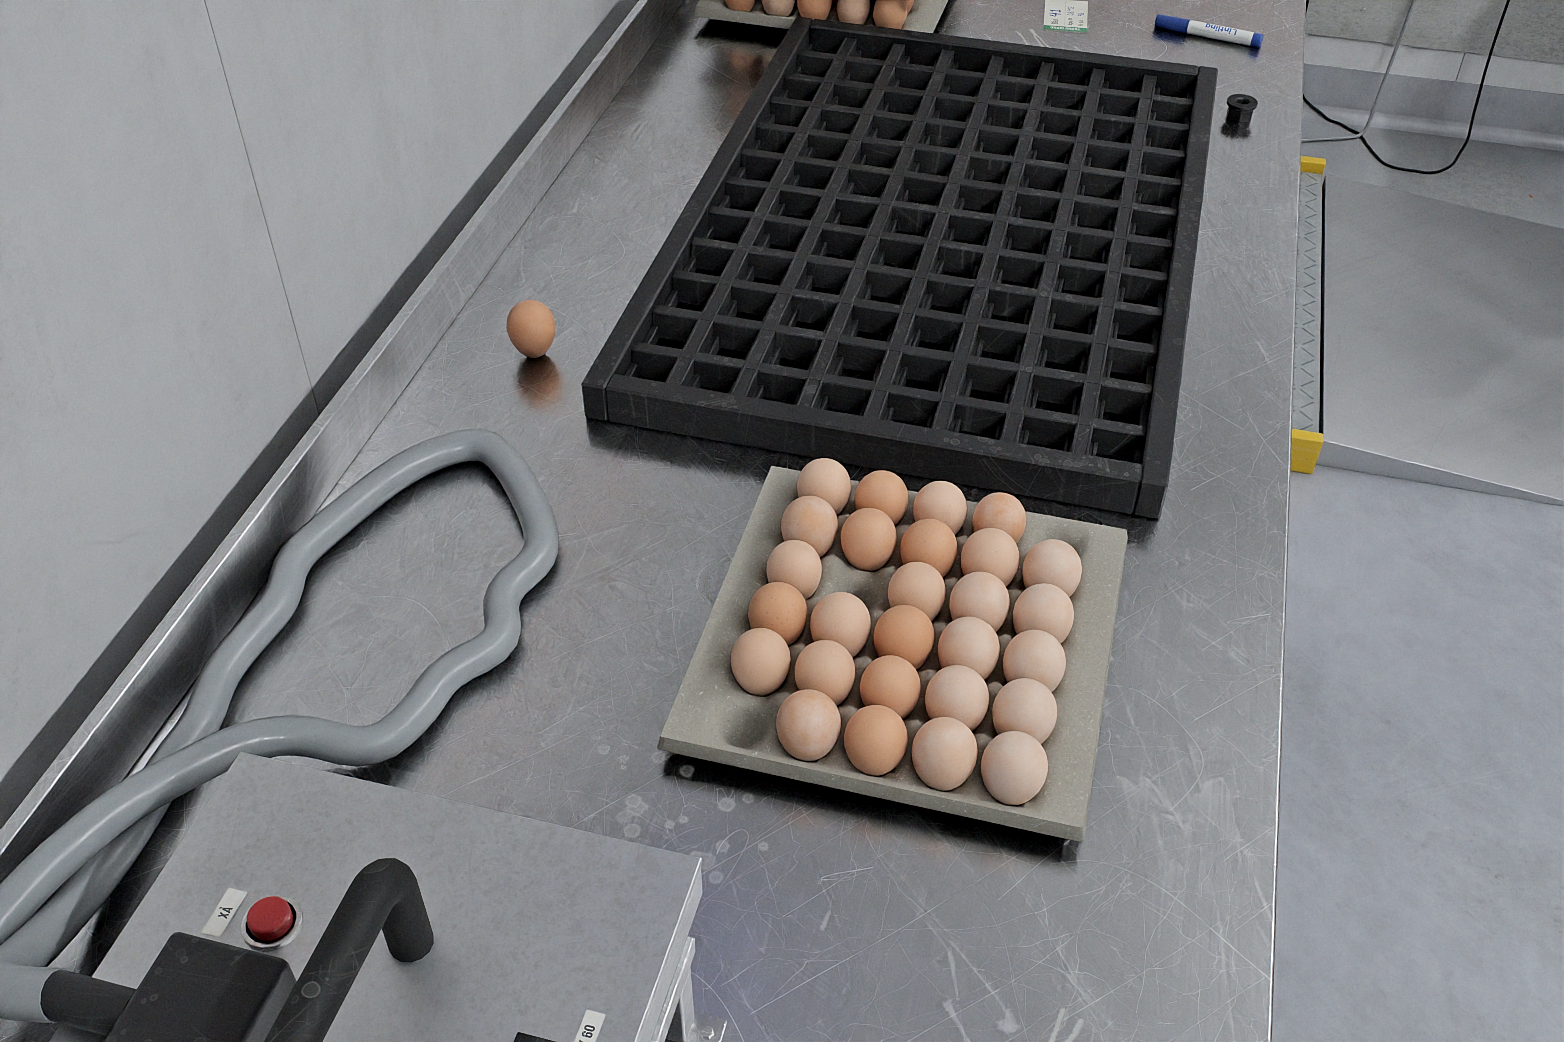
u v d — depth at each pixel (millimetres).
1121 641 1147
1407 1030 1826
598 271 1504
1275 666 1129
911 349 1360
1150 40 1876
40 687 1070
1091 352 1358
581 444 1311
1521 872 1989
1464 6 3217
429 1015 799
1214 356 1407
